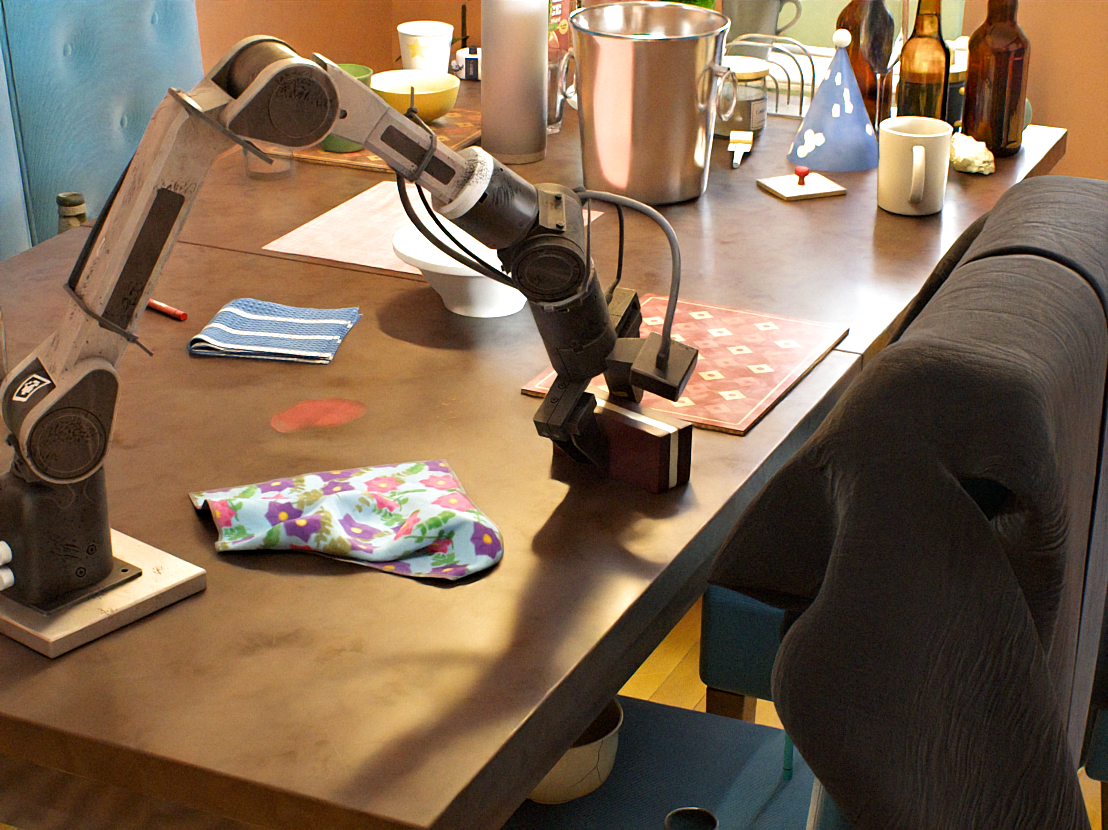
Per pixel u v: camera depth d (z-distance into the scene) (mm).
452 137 2795
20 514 1574
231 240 2425
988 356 1398
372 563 1706
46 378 1600
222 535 1748
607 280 2319
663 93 2492
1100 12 3815
